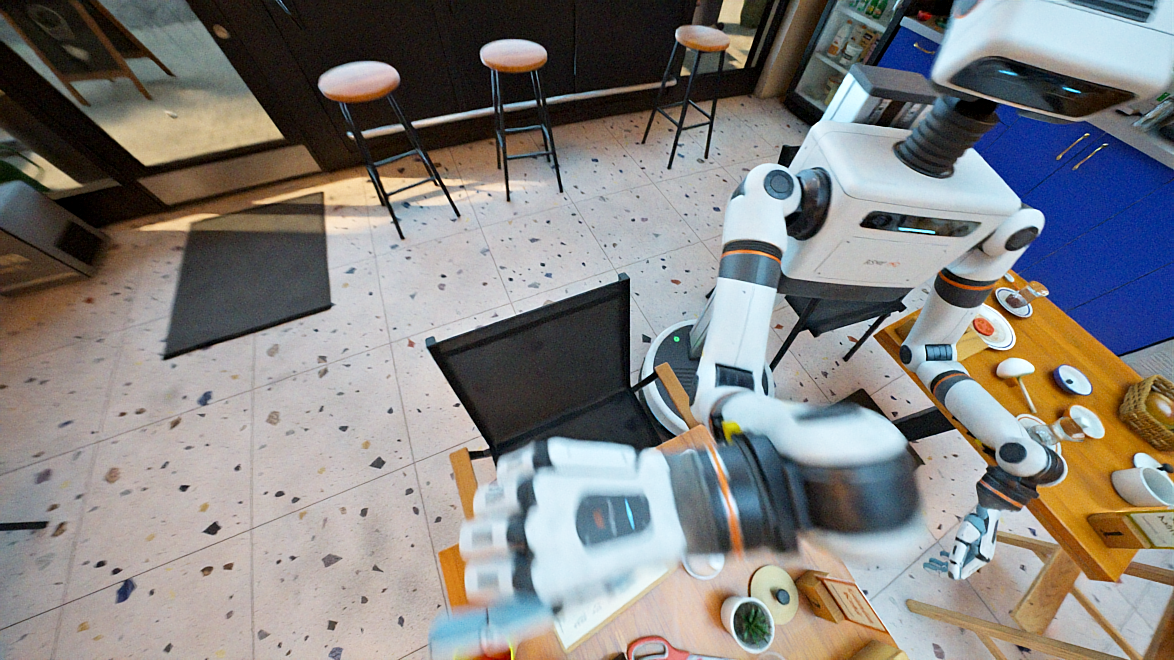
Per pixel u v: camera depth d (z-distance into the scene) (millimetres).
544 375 917
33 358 1423
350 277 1778
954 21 362
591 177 2337
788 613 569
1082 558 665
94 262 1688
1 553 1063
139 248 1783
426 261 1866
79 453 1247
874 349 1772
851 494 158
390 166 2269
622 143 2579
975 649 1130
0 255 1420
